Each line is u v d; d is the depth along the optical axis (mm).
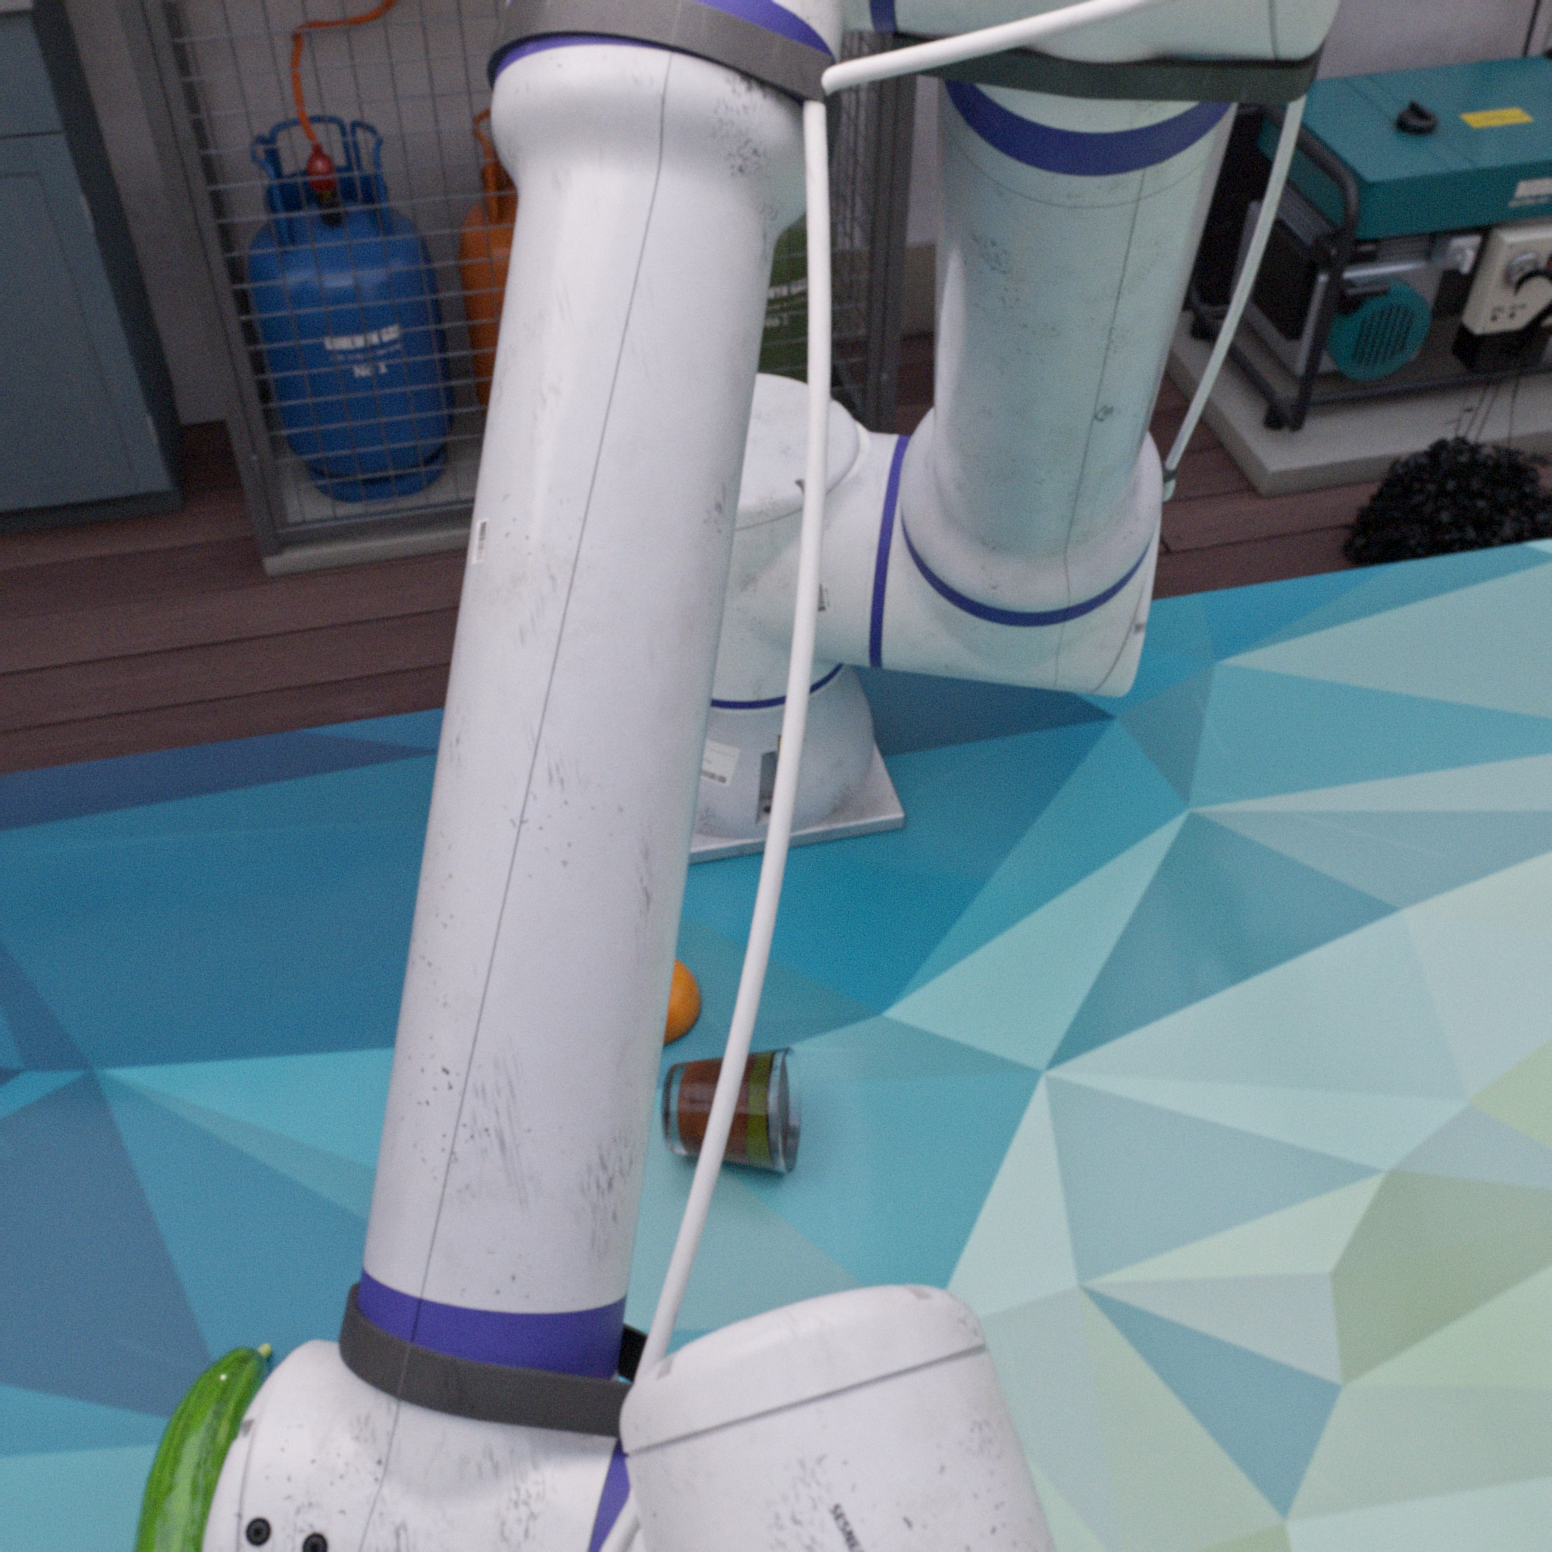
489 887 516
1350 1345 976
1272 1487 918
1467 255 2851
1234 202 3235
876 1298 421
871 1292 423
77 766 1308
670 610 528
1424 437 3017
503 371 541
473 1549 500
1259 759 1321
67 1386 955
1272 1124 1082
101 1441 933
